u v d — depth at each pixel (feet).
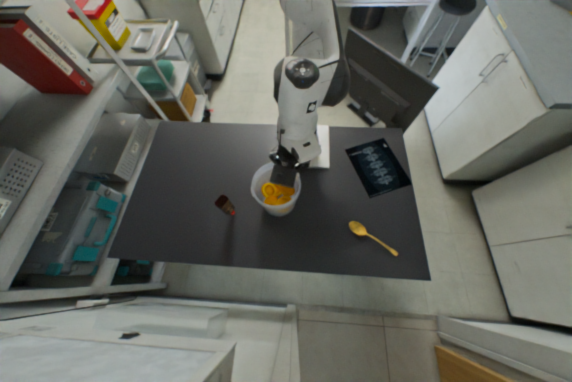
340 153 3.557
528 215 4.153
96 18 3.758
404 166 3.417
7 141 2.969
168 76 5.194
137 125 4.350
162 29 4.601
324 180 3.363
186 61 5.454
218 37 6.984
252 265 2.878
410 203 3.161
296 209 3.182
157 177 3.486
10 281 2.282
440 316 4.525
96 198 3.451
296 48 2.280
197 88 6.883
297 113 1.352
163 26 4.646
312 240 2.988
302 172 3.434
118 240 3.079
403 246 2.914
